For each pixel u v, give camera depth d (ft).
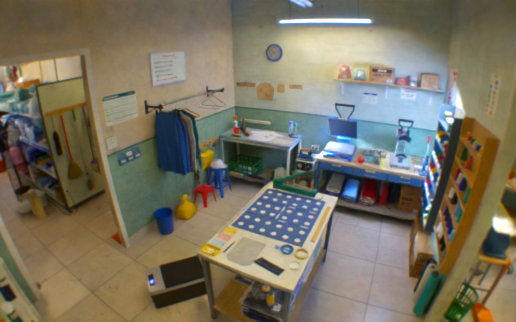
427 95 9.976
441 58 9.186
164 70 9.947
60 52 6.270
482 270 6.959
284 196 8.178
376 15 9.928
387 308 6.708
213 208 12.359
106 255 9.141
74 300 7.005
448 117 7.536
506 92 3.915
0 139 11.200
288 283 4.984
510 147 3.872
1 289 4.304
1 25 4.695
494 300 6.043
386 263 8.456
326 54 11.614
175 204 11.874
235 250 5.965
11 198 12.729
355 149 11.531
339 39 11.083
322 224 6.744
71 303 6.877
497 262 5.495
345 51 11.143
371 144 11.955
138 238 10.078
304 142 13.669
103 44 7.444
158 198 10.852
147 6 8.569
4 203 12.164
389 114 11.092
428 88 9.119
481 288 6.024
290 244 6.107
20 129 14.240
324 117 12.699
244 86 14.231
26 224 10.547
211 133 13.503
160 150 10.023
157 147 10.055
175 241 10.110
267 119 14.287
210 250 5.946
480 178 4.452
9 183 14.528
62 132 10.967
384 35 10.066
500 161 4.047
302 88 12.702
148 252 9.449
